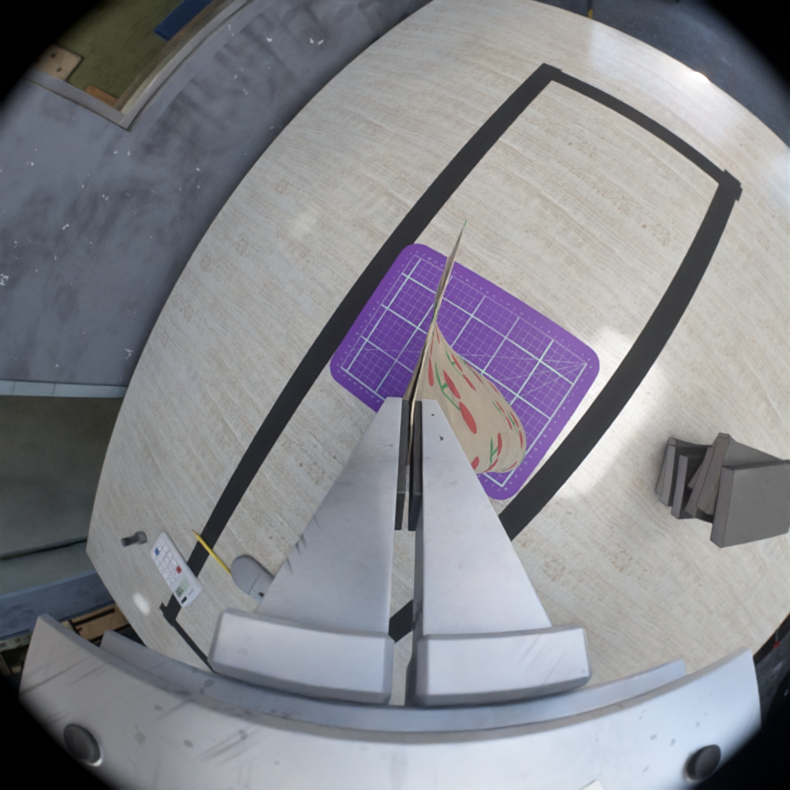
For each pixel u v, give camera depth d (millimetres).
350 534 66
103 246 467
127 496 673
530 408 431
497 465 252
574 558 407
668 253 378
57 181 307
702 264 361
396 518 84
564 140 420
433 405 101
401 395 479
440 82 478
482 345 450
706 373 362
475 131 460
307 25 426
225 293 582
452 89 472
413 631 67
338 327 512
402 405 101
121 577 704
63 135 261
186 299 615
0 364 368
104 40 1154
